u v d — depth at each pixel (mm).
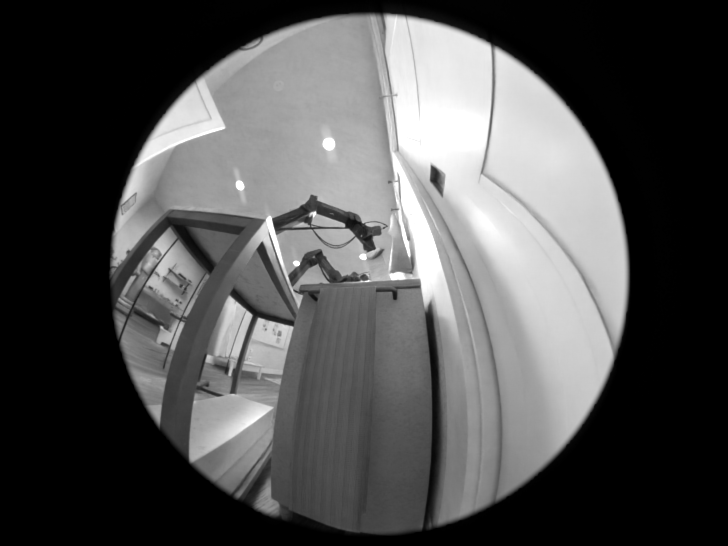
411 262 850
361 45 450
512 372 96
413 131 398
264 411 377
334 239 2766
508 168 89
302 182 1829
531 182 68
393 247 913
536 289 81
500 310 133
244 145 1233
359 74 737
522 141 59
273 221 426
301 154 1491
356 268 3490
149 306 1335
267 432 336
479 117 94
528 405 61
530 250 86
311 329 344
